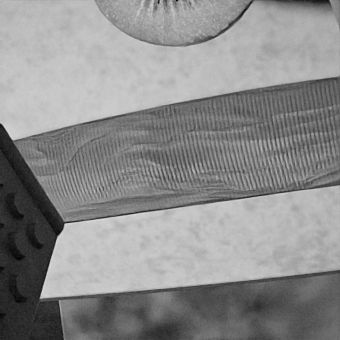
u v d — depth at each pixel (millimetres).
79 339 483
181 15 158
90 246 240
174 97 204
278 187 212
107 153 212
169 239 233
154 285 245
